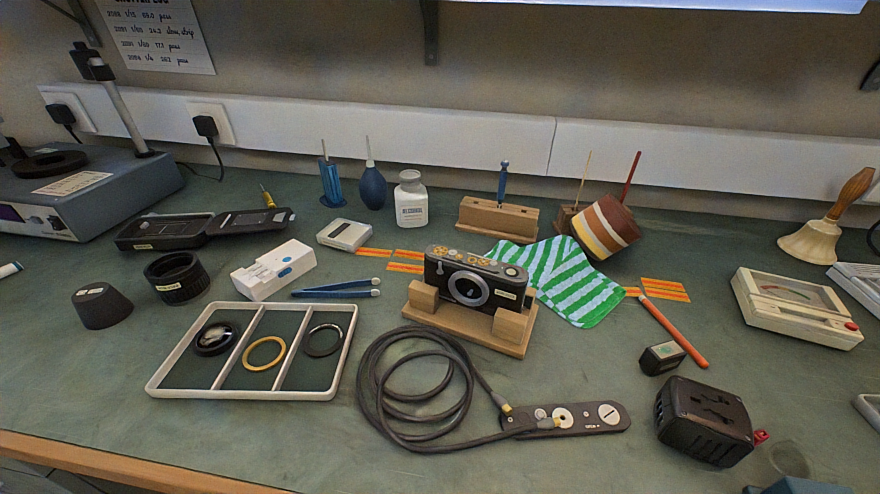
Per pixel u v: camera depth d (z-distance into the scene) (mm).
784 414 370
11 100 838
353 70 666
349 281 506
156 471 313
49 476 492
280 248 532
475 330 437
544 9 561
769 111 593
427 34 587
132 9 663
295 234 618
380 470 318
